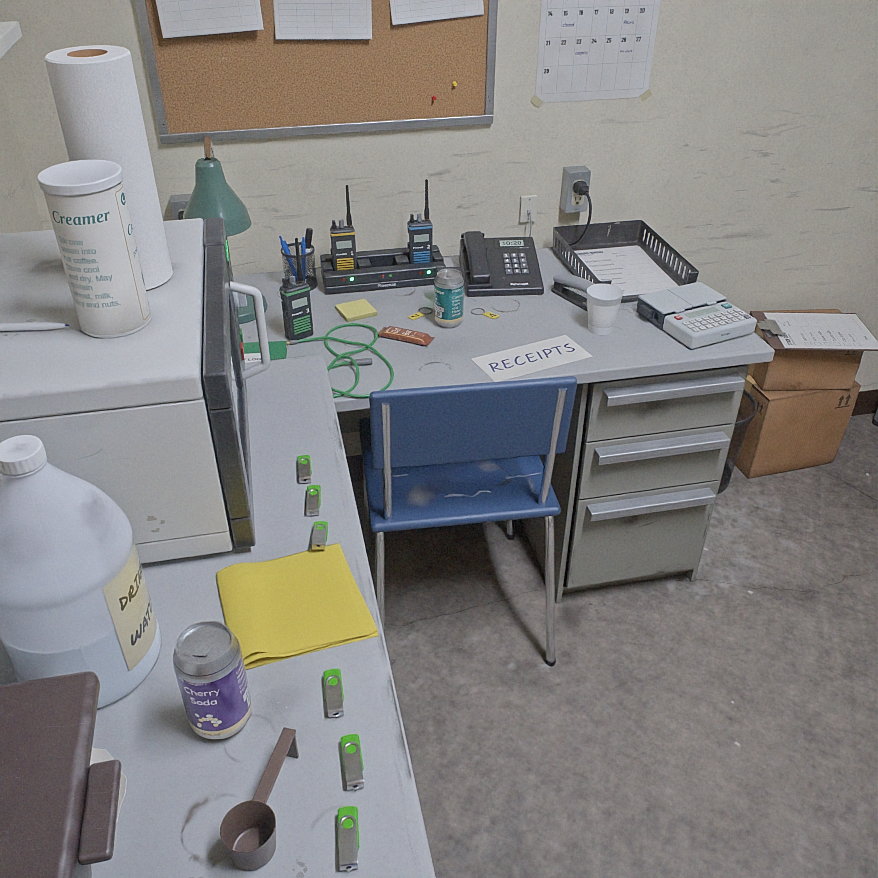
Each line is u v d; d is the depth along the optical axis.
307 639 0.973
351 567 1.076
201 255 1.193
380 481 1.913
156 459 0.978
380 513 1.823
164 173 2.005
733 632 2.151
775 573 2.322
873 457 2.755
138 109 0.997
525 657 2.087
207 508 1.034
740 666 2.063
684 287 1.977
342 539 1.119
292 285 1.804
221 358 0.958
